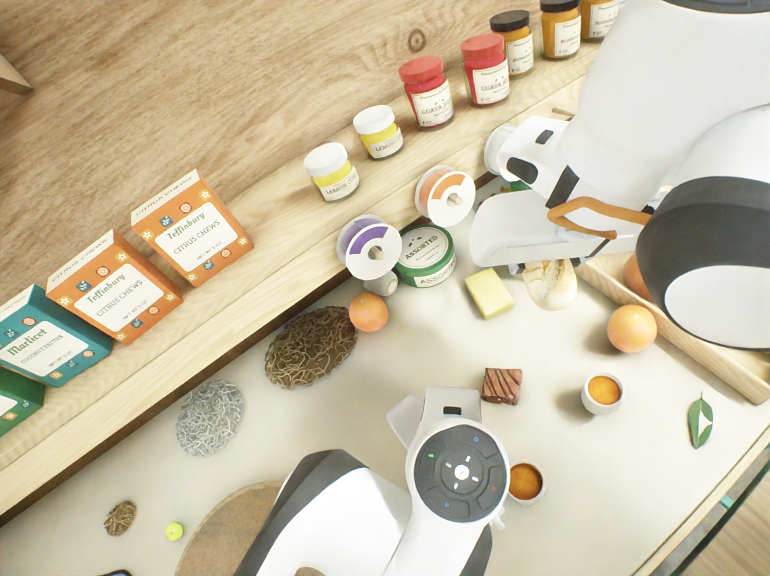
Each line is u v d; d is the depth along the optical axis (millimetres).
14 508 706
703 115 181
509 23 517
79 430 451
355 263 494
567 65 575
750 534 472
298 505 271
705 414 491
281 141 594
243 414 727
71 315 425
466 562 255
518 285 729
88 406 441
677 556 975
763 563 448
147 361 453
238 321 501
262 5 460
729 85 164
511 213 335
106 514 647
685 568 475
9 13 331
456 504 238
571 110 618
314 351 762
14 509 708
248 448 677
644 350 576
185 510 631
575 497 483
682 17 151
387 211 532
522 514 491
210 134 526
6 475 424
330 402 692
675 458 471
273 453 658
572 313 658
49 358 420
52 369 431
